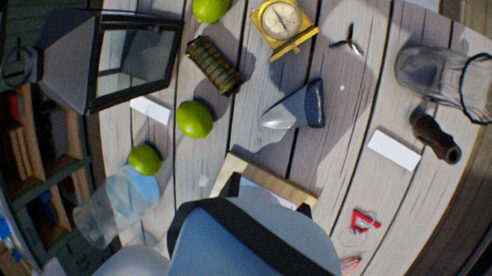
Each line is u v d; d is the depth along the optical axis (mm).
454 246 1175
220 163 480
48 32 206
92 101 268
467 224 1106
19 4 679
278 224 87
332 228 491
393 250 455
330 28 352
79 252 1524
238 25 384
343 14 339
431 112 350
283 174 455
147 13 400
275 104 415
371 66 355
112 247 2035
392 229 439
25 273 1277
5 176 1090
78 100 249
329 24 350
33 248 1040
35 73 196
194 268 68
